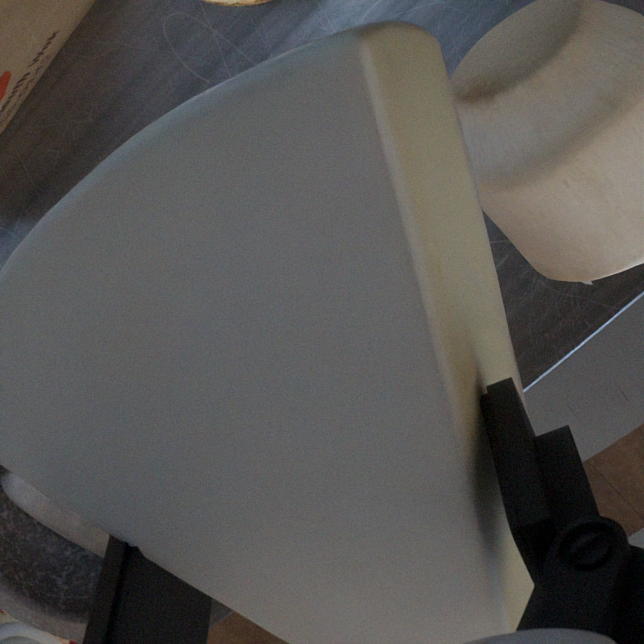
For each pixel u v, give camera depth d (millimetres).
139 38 472
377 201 138
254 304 150
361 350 147
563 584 125
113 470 173
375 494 155
